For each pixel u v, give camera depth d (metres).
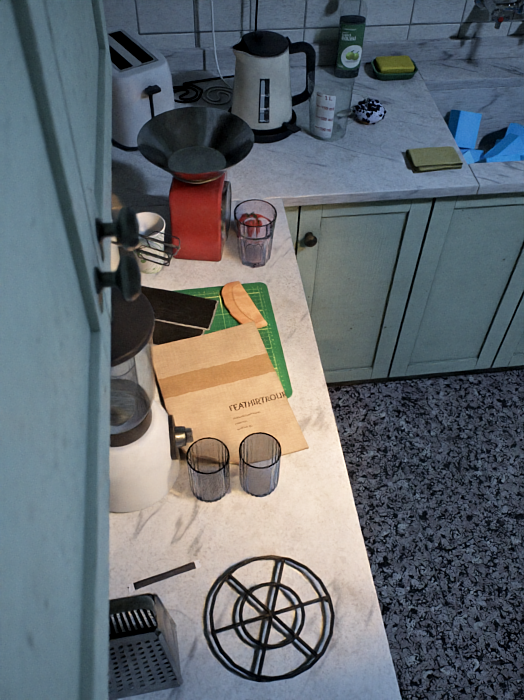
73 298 0.458
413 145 1.798
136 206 1.613
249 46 1.656
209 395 1.263
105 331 0.553
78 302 0.479
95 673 0.374
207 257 1.485
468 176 1.720
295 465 1.186
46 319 0.363
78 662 0.371
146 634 0.829
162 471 1.083
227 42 1.974
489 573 1.995
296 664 0.982
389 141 1.807
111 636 0.986
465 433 2.297
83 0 0.677
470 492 2.159
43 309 0.358
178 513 1.124
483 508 2.125
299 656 0.989
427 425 2.313
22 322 0.309
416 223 1.807
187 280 1.462
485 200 1.779
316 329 2.084
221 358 1.319
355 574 1.068
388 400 2.374
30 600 0.282
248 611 1.027
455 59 2.085
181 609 1.026
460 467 2.214
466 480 2.185
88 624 0.389
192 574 1.060
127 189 1.650
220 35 1.956
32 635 0.280
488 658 1.846
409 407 2.357
